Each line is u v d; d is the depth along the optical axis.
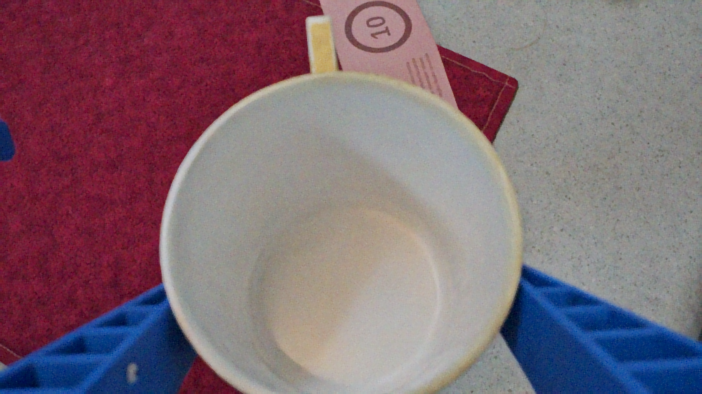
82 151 0.353
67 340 0.077
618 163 0.348
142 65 0.372
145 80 0.368
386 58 0.362
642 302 0.320
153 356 0.083
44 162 0.350
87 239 0.333
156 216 0.337
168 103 0.363
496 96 0.361
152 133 0.356
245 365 0.103
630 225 0.335
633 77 0.368
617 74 0.369
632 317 0.077
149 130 0.357
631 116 0.359
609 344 0.071
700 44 0.376
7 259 0.330
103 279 0.325
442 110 0.102
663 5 0.387
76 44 0.379
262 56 0.373
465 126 0.100
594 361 0.066
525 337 0.092
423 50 0.363
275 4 0.386
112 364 0.069
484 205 0.108
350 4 0.382
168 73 0.370
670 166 0.347
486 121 0.355
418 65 0.361
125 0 0.390
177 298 0.089
